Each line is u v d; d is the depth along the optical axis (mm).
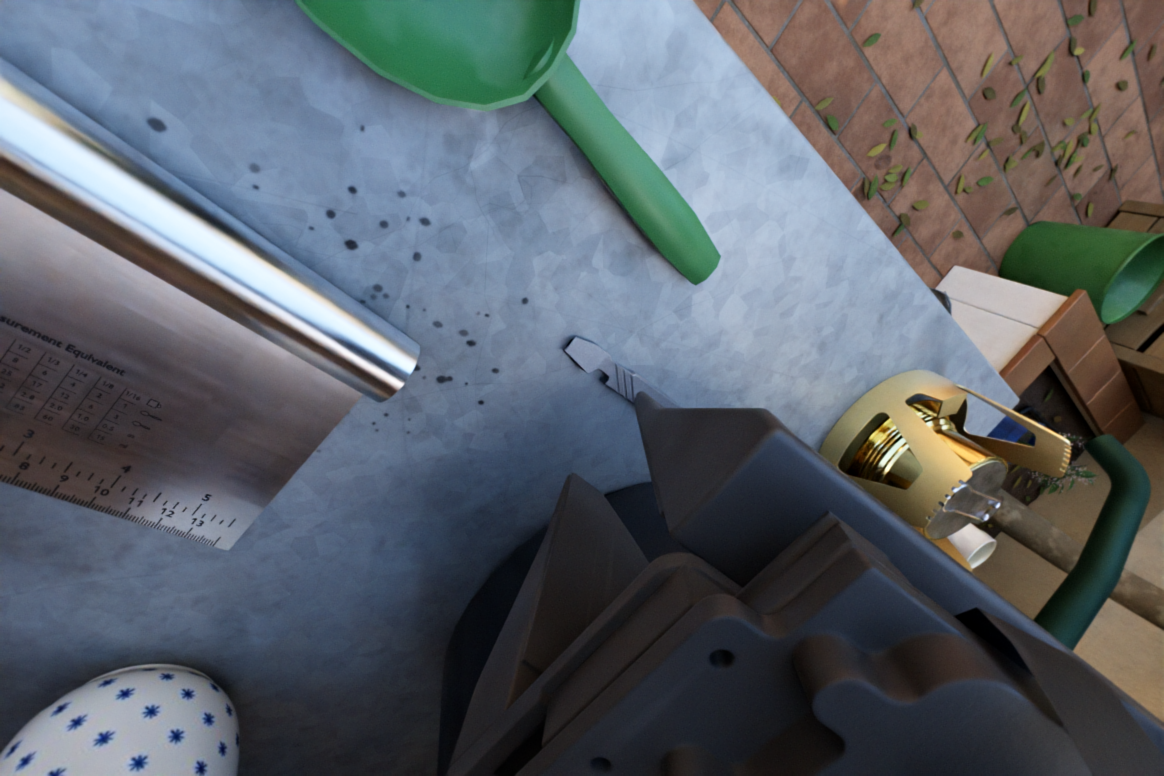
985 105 1305
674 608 58
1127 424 1802
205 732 194
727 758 55
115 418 160
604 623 68
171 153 134
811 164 206
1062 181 1558
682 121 178
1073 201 1621
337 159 148
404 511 219
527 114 160
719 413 80
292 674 243
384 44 128
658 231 182
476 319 187
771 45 1036
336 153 147
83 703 183
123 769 168
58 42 117
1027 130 1399
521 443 223
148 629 203
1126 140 1566
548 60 134
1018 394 1415
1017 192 1508
